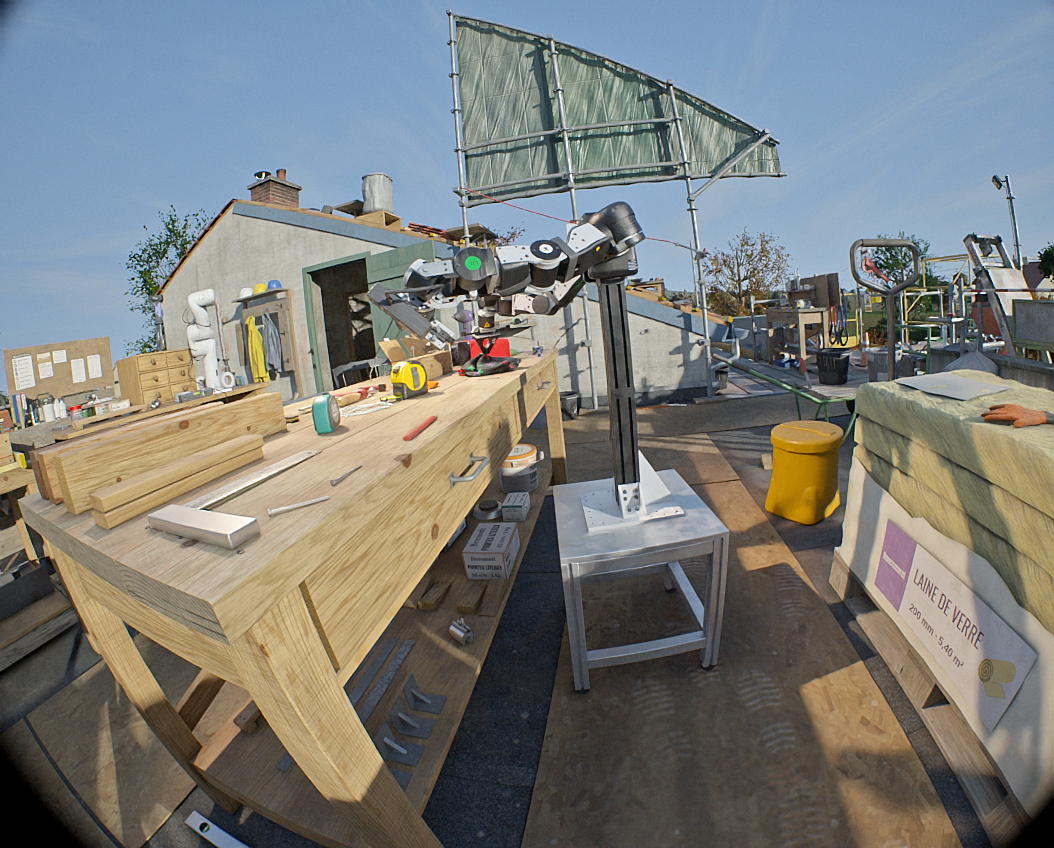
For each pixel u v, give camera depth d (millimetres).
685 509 1051
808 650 922
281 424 784
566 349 4471
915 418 797
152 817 314
